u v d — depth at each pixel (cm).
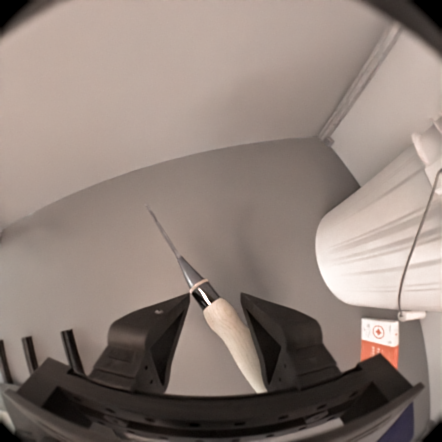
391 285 15.8
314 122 43.2
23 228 28.4
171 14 12.0
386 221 16.1
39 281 24.6
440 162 7.9
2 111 10.1
